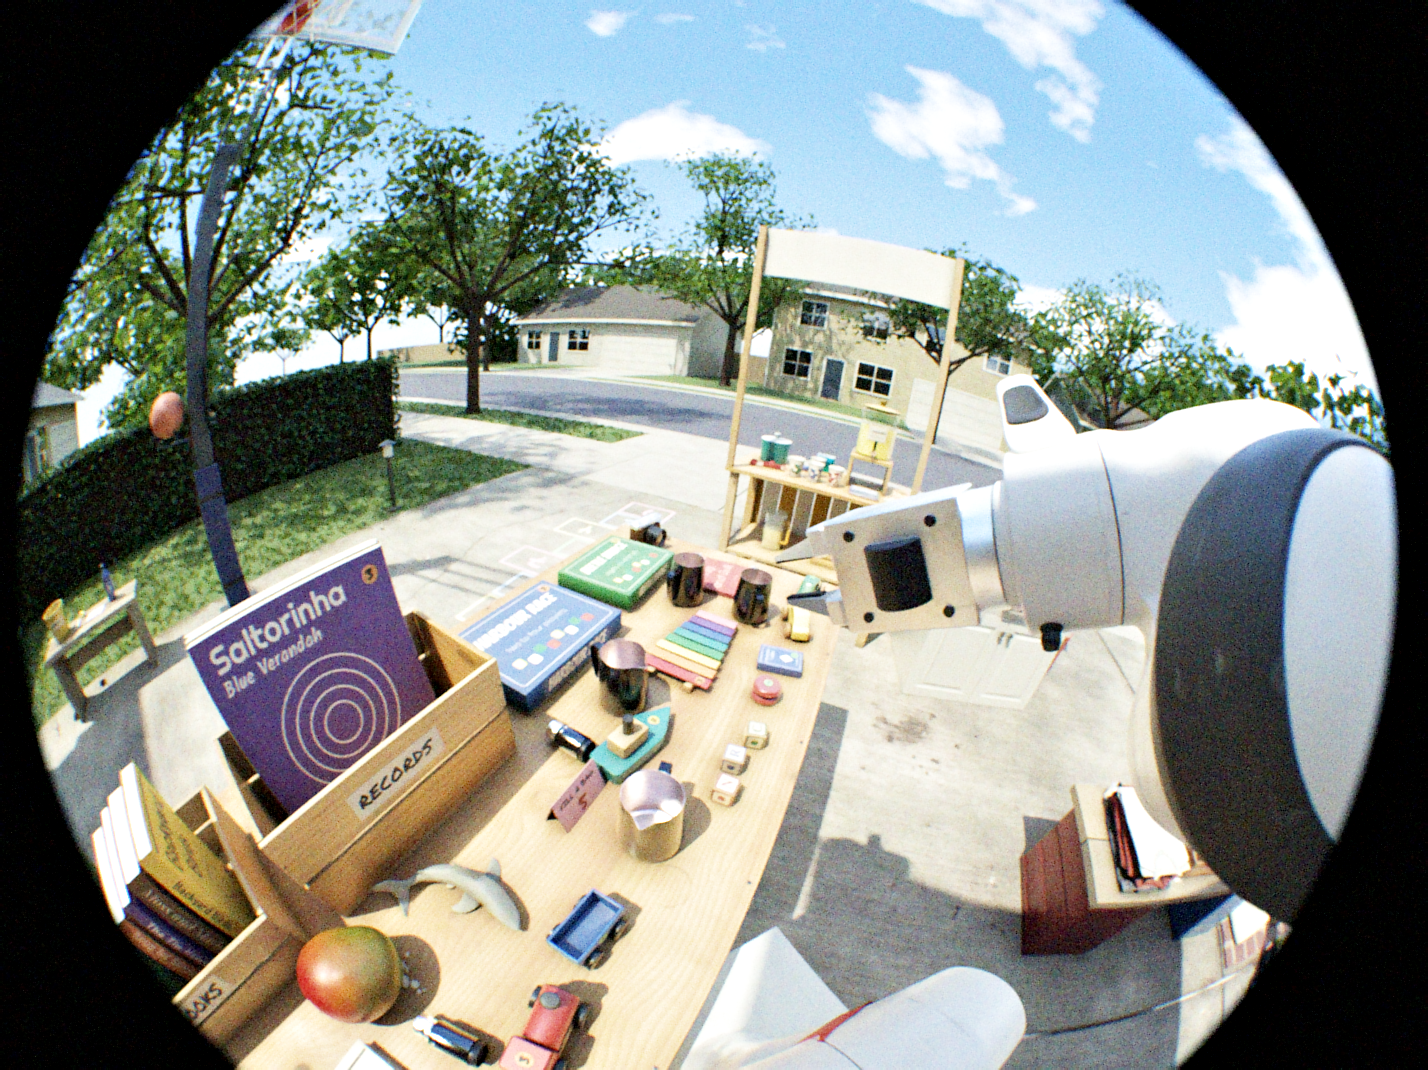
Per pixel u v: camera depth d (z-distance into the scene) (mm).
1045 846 938
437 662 581
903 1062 93
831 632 1010
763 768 637
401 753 370
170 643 1051
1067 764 1441
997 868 1032
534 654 725
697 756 646
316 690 377
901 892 1006
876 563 201
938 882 1022
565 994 254
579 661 773
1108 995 397
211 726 873
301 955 155
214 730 869
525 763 577
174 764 608
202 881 118
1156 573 99
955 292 1404
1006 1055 79
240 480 2752
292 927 190
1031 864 958
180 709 819
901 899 982
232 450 2557
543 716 669
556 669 705
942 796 1357
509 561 2563
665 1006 293
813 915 953
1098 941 561
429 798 418
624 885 433
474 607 2084
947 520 181
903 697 1885
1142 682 89
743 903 428
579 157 5085
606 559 1089
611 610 884
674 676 812
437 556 2480
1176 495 89
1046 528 130
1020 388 170
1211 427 75
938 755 1553
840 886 1042
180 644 1093
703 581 1026
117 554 1210
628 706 687
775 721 735
